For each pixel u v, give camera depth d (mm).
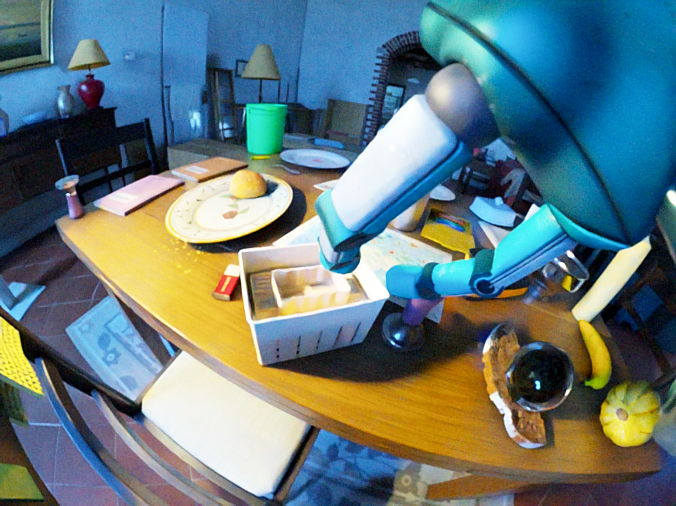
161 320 254
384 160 55
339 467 660
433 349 274
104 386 297
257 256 262
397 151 51
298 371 235
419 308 239
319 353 256
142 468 516
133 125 738
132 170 801
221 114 2914
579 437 156
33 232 1313
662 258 1150
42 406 510
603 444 137
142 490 129
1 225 996
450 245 456
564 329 314
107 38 1245
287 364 240
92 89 1202
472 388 229
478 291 105
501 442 173
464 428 190
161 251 356
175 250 363
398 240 481
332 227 77
